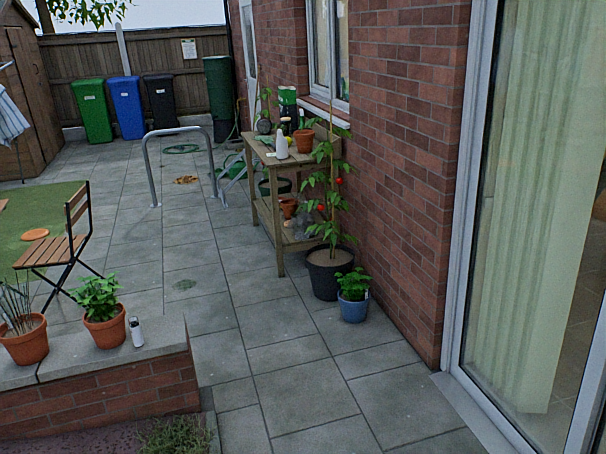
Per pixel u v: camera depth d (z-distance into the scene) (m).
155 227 4.314
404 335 2.647
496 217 1.992
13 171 5.963
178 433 2.022
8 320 1.900
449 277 2.159
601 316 1.394
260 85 5.549
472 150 1.872
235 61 7.171
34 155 6.079
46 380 1.866
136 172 6.025
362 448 1.978
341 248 3.134
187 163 6.295
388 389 2.281
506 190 1.745
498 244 1.850
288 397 2.270
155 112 7.713
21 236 4.243
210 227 4.243
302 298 3.075
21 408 1.911
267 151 3.277
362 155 2.811
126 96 7.490
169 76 7.523
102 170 6.204
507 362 1.898
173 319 2.135
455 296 2.164
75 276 3.523
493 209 2.004
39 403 1.925
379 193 2.658
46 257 2.835
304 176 4.243
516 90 1.609
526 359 1.975
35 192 5.476
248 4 5.458
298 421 2.130
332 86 3.427
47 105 7.133
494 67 1.689
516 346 2.011
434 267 2.179
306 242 3.304
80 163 6.600
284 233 3.416
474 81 1.771
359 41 2.579
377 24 2.334
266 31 4.765
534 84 1.666
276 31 4.360
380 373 2.387
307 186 4.198
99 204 4.979
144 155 4.606
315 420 2.130
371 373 2.394
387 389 2.282
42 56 7.451
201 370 2.481
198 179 5.605
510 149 1.841
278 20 4.221
